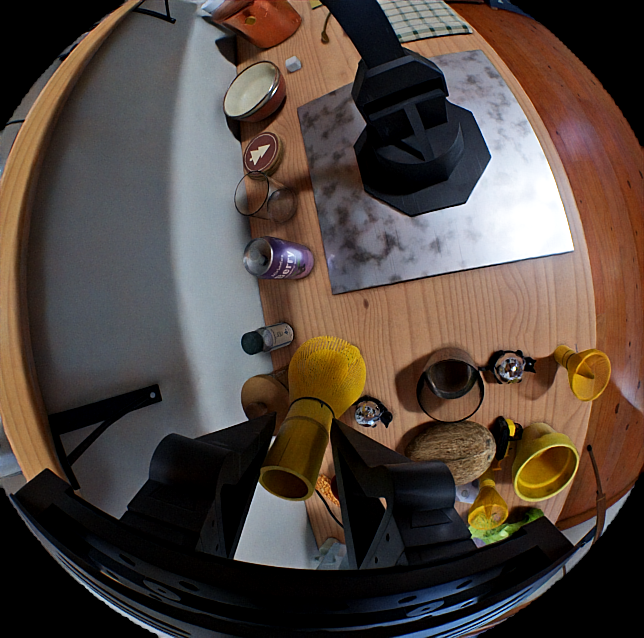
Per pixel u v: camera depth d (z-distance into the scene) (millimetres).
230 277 462
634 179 468
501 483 314
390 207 369
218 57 456
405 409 396
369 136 291
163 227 346
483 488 286
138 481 243
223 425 392
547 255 266
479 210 306
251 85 446
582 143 661
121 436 244
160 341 324
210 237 429
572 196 236
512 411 310
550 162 244
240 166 517
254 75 423
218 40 450
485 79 255
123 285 284
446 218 331
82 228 232
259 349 406
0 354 56
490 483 288
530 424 294
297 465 98
